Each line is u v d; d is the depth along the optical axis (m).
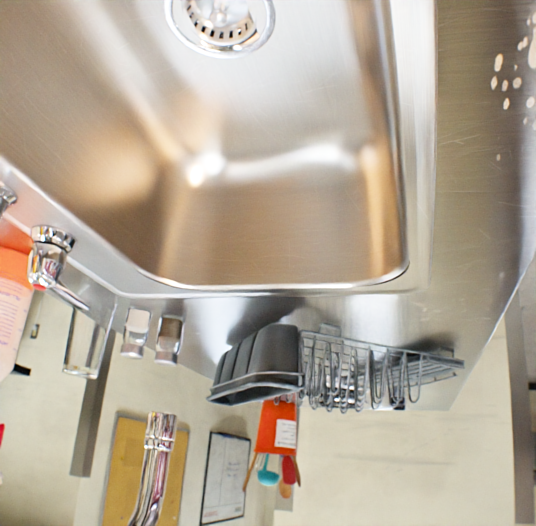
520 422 2.081
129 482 3.061
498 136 0.307
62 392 2.892
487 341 0.769
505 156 0.326
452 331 0.730
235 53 0.496
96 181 0.512
